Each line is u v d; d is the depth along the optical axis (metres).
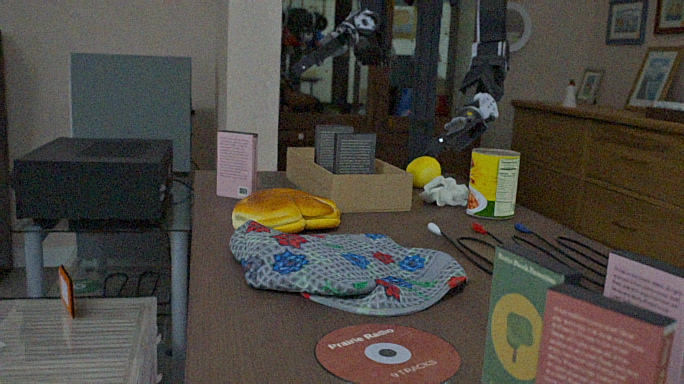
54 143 1.738
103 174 1.495
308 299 0.625
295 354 0.507
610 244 2.223
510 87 3.025
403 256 0.730
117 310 1.304
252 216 0.821
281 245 0.665
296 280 0.622
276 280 0.625
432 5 1.591
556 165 2.572
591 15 3.038
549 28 3.005
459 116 1.328
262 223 0.815
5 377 1.008
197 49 2.688
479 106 1.364
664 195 1.958
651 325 0.320
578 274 0.393
